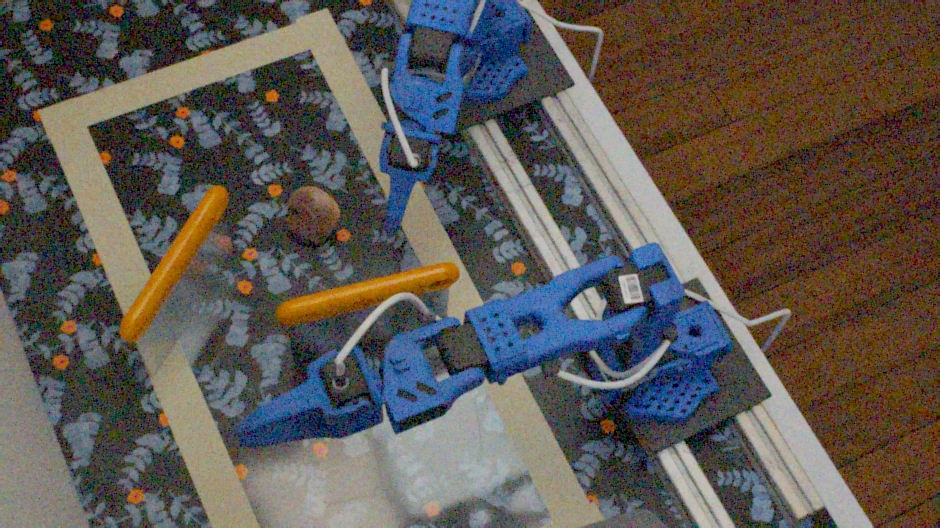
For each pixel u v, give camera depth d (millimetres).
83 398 1157
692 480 1134
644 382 1145
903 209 2274
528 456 1161
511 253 1255
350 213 1263
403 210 1071
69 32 1338
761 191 2271
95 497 1117
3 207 1240
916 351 2148
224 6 1367
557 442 1169
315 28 1361
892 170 2310
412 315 1172
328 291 1085
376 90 1331
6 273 1208
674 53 2396
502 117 1327
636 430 1141
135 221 1243
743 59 2401
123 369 1173
